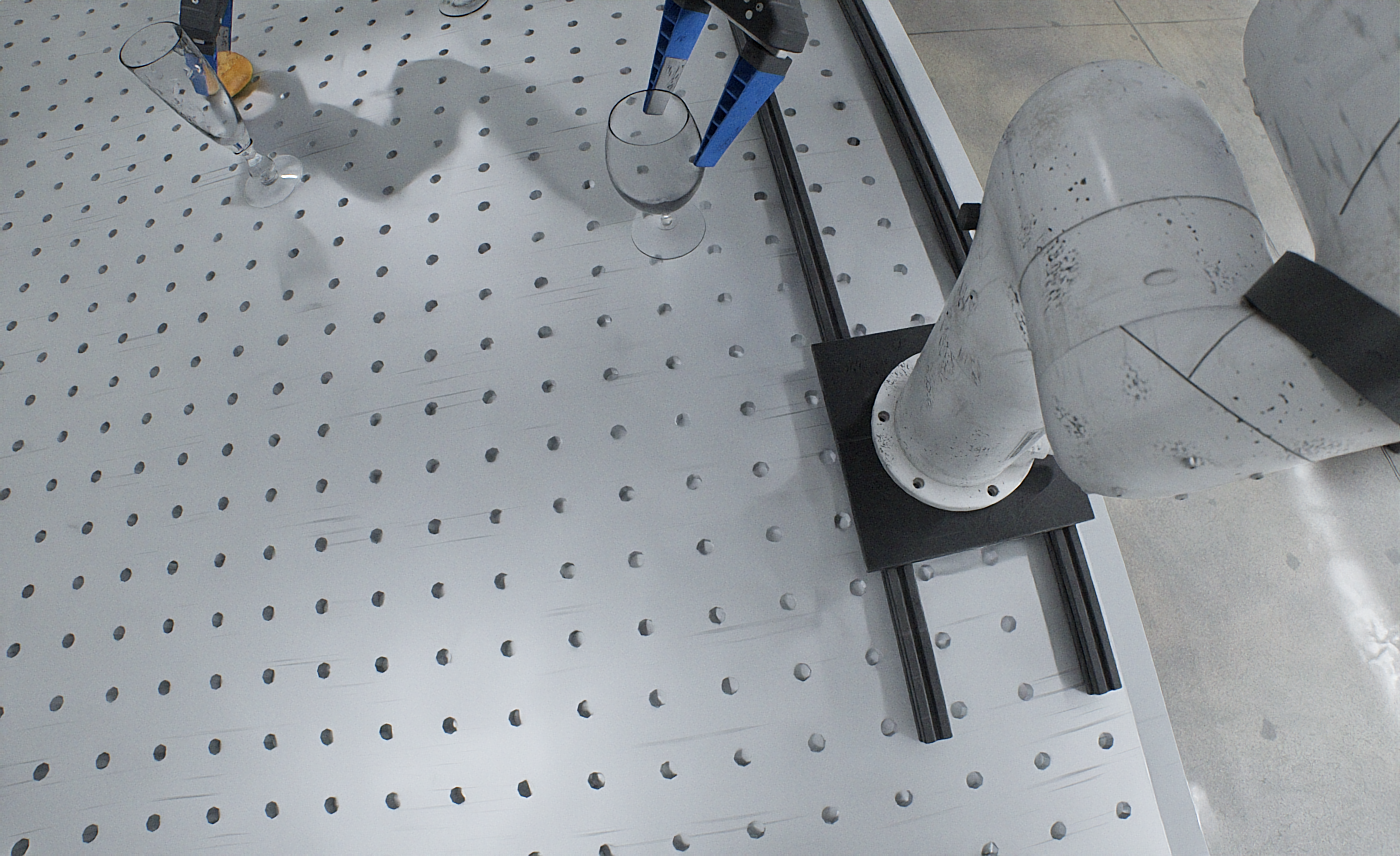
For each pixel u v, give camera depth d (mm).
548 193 634
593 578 499
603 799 440
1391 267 136
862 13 689
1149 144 208
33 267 649
